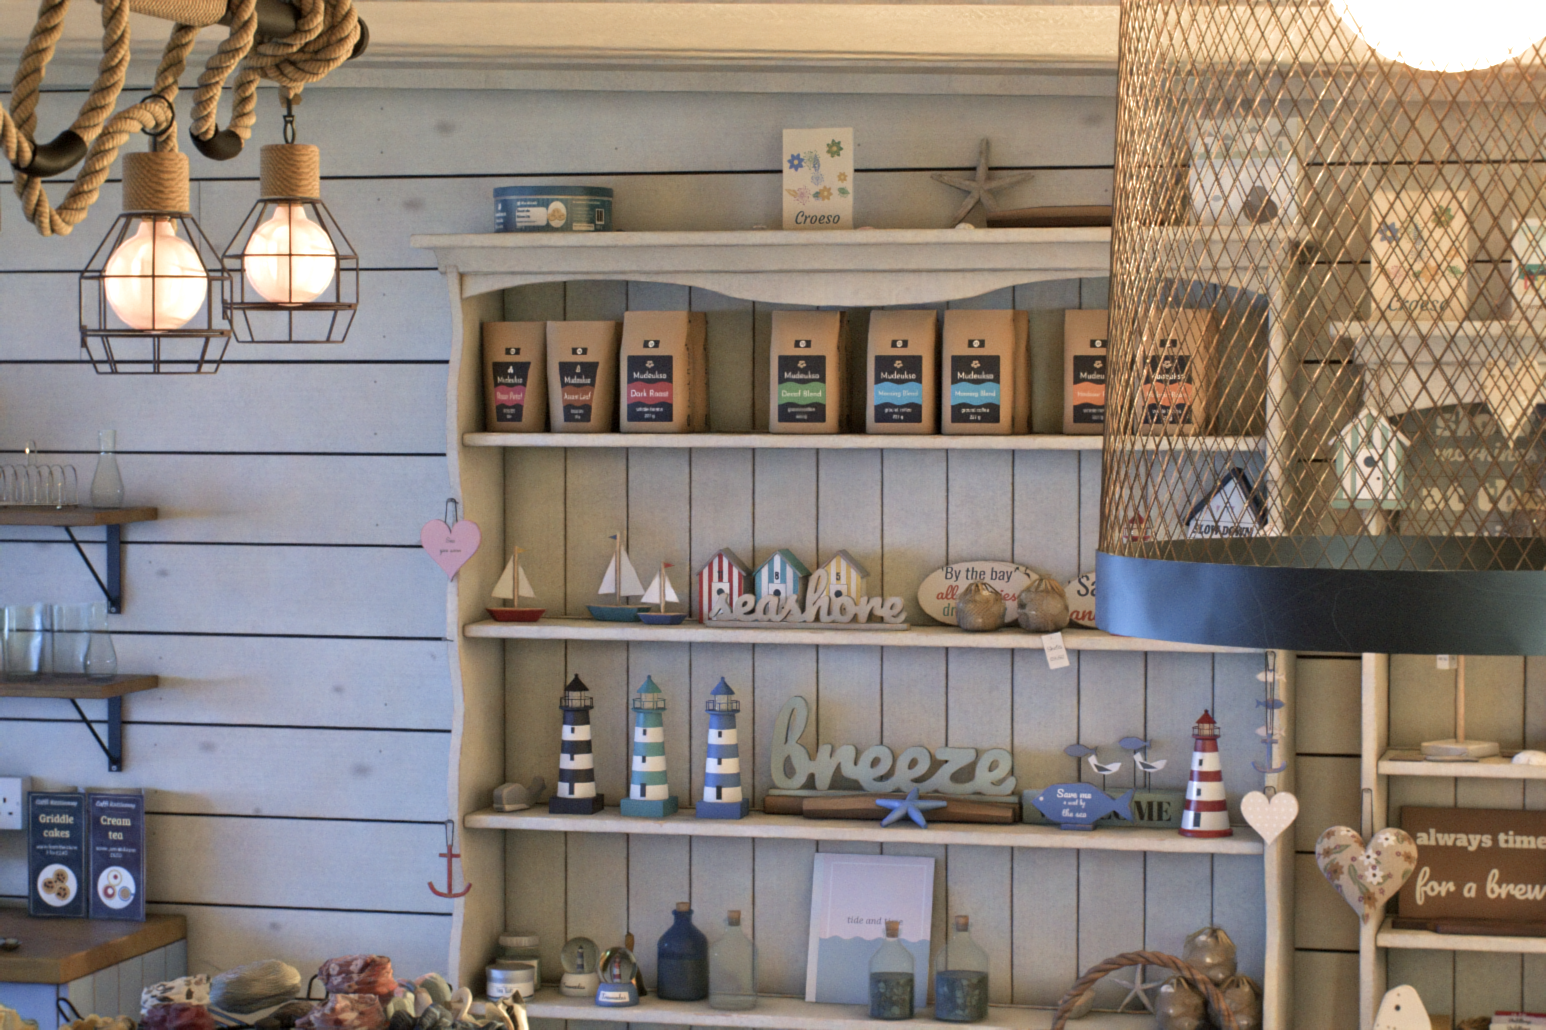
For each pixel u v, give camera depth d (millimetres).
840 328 5583
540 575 5818
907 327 5481
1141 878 5588
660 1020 5584
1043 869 5627
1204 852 5362
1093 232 5313
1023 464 5611
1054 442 5395
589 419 5608
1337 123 5488
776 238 5435
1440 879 5433
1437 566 1702
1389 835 5244
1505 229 5431
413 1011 4380
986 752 5579
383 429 5897
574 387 5612
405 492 5890
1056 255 5364
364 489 5908
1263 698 5530
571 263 5558
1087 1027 5445
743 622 5571
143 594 6014
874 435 5468
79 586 6043
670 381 5558
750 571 5677
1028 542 5614
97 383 6022
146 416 6002
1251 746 5538
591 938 5818
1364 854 5250
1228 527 5447
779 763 5663
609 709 5797
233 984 4354
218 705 5988
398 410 5889
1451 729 5460
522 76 5782
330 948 5953
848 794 5631
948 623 5587
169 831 6018
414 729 5908
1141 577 1494
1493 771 5249
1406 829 5463
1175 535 5555
